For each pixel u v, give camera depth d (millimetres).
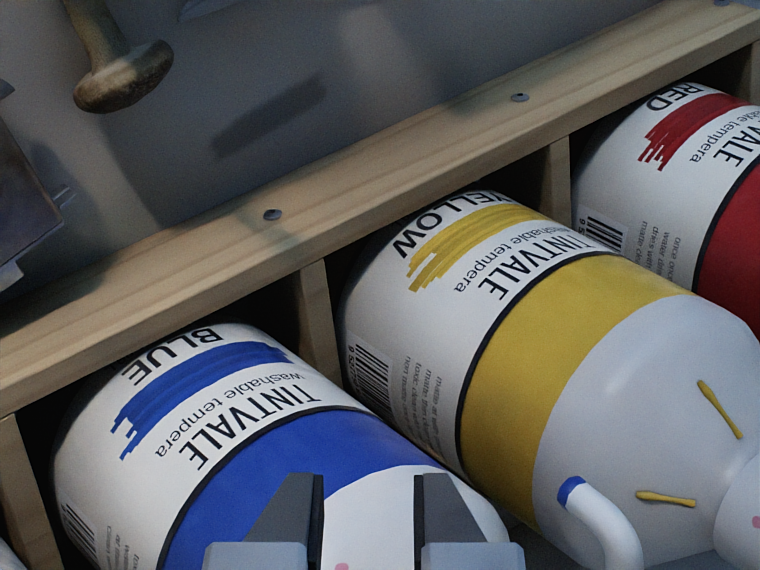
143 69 476
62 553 583
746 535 464
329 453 449
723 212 578
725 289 576
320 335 557
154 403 485
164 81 522
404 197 556
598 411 477
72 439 501
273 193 564
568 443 481
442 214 565
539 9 633
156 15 508
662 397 477
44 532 508
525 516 517
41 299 515
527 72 633
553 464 487
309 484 284
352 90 582
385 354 553
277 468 446
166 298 507
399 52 590
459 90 621
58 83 494
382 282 558
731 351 495
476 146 579
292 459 447
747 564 468
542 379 494
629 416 476
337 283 576
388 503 427
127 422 485
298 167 580
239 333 521
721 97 629
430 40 598
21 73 484
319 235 535
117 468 480
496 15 617
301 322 555
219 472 453
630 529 309
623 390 476
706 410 479
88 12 472
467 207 567
